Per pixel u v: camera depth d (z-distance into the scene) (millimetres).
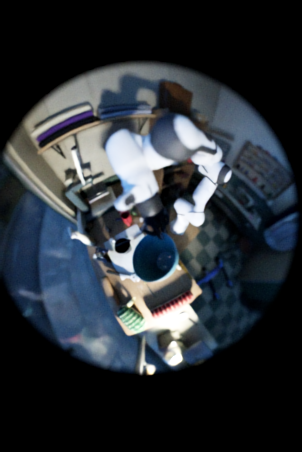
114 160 156
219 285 946
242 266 995
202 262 1232
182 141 94
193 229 824
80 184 530
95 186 673
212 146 141
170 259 321
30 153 205
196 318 366
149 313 371
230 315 543
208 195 418
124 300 426
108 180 992
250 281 549
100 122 355
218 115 576
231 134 643
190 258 1302
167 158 136
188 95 293
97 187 689
